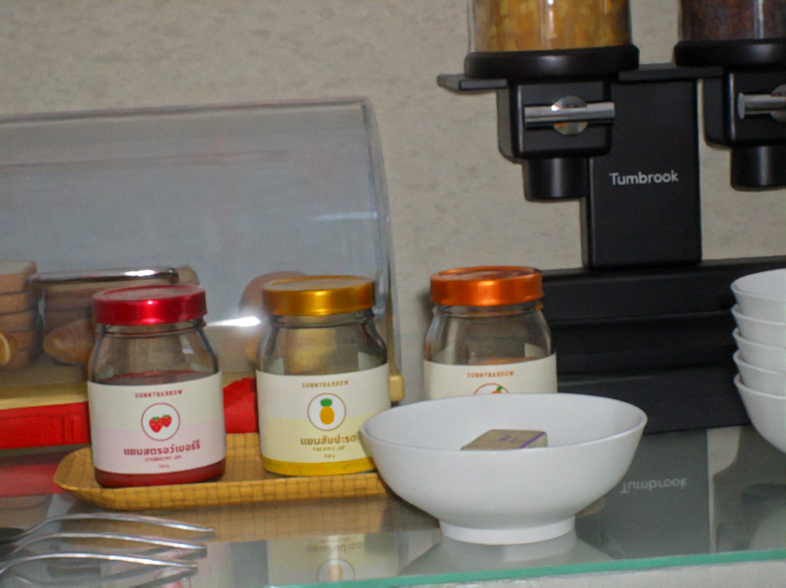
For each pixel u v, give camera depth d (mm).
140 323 1067
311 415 1074
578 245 1629
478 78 1417
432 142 1608
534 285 1088
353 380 1075
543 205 1623
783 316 1005
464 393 1081
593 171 1531
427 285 1623
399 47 1595
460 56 1600
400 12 1592
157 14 1575
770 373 1013
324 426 1074
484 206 1618
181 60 1582
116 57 1577
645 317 1539
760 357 1022
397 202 1612
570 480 932
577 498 943
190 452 1078
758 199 1637
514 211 1621
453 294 1082
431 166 1610
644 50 1613
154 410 1068
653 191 1537
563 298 1535
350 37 1591
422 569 946
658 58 1615
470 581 922
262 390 1092
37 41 1570
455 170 1612
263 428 1097
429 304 1625
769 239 1643
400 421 1028
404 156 1607
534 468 923
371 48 1593
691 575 925
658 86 1527
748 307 1029
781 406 1012
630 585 923
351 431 1078
